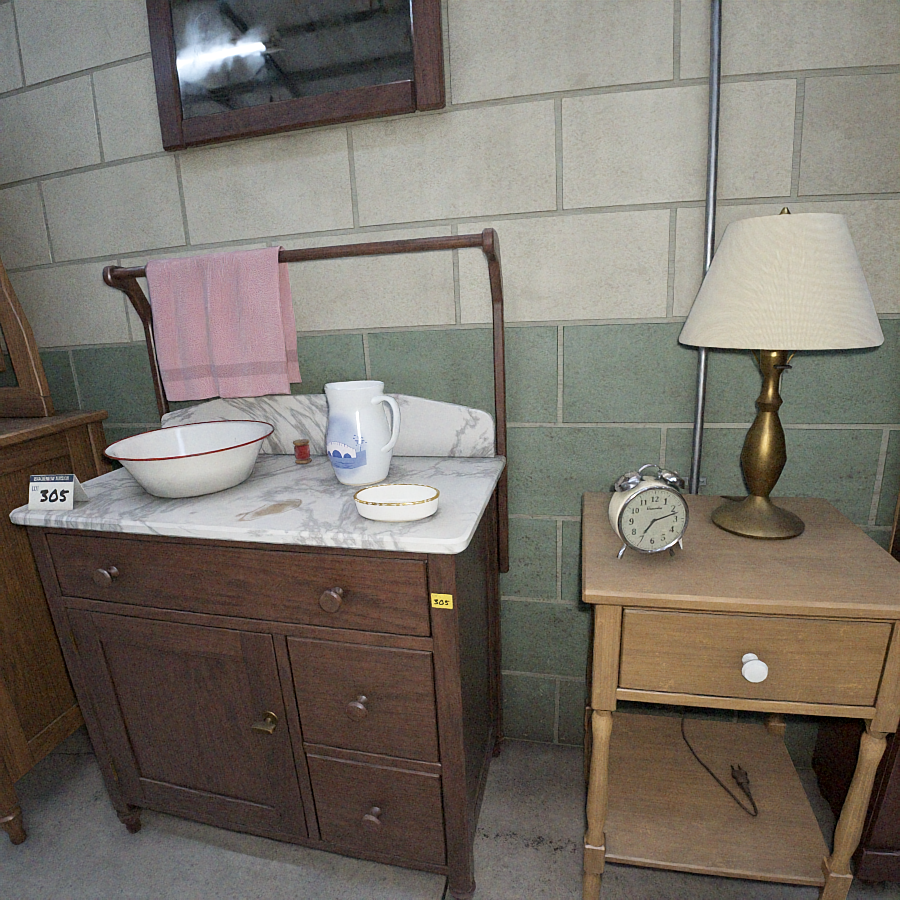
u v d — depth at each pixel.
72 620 0.967
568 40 0.923
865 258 0.910
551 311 1.059
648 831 0.876
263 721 0.917
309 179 1.095
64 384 1.381
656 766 1.006
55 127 1.191
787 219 0.682
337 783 0.922
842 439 0.998
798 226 0.676
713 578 0.707
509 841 1.088
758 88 0.878
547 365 1.089
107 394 1.357
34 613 1.153
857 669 0.661
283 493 0.940
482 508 0.847
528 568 1.219
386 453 0.958
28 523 0.895
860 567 0.707
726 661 0.699
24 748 1.113
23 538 1.130
